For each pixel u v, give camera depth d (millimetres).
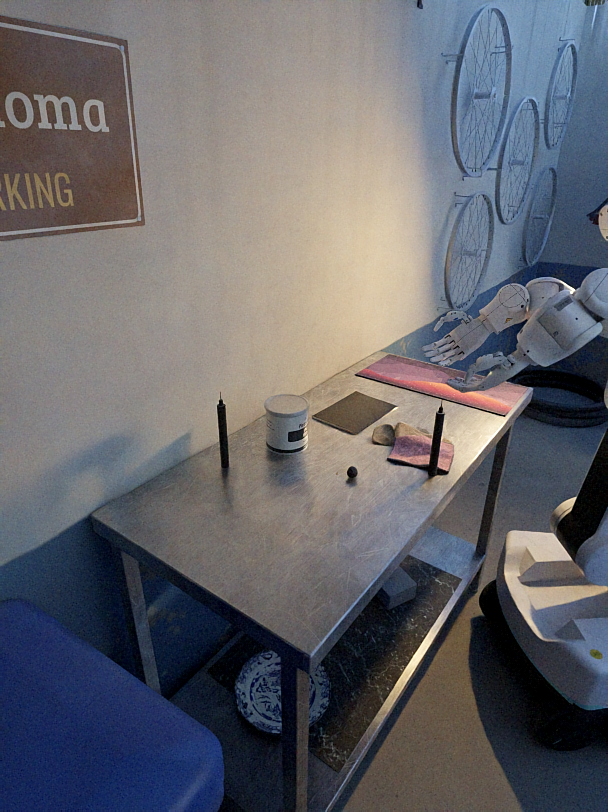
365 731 1317
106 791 575
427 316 2245
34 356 889
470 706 1589
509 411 1486
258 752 1272
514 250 3049
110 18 838
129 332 1034
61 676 705
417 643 1557
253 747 1282
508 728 1527
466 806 1341
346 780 1218
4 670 707
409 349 2181
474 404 1518
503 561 1685
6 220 792
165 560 940
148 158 964
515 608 1542
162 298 1077
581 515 1417
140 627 1171
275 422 1236
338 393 1587
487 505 1825
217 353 1254
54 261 873
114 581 1178
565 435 3116
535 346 935
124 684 703
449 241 2088
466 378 1005
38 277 859
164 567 943
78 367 963
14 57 740
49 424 946
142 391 1100
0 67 730
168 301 1092
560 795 1363
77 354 954
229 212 1163
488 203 2297
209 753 629
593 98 3092
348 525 1032
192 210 1079
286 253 1363
